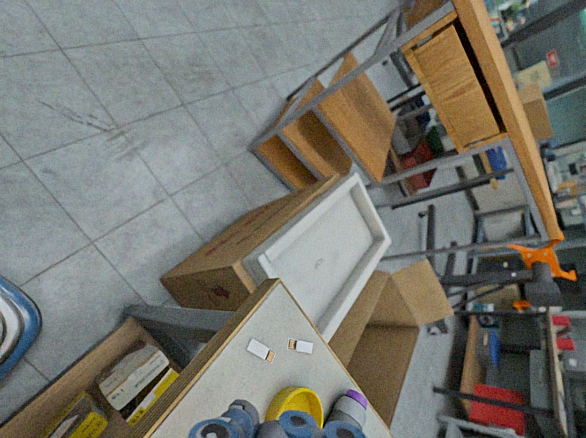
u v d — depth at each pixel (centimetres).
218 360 25.9
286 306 32.7
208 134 120.6
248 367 27.8
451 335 252.0
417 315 105.0
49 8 88.2
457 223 331.6
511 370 238.4
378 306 113.4
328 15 220.7
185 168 110.1
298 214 72.0
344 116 110.2
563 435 155.0
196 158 114.3
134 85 102.7
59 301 75.6
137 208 94.9
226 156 124.7
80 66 91.3
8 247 70.8
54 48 87.1
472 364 221.1
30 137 78.6
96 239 84.8
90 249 83.2
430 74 79.6
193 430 13.9
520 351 240.2
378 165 120.9
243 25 150.3
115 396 52.5
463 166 366.8
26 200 75.2
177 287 86.7
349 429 14.1
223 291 66.6
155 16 114.6
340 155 141.7
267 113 148.4
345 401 32.9
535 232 339.6
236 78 138.6
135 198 95.1
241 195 125.9
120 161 94.2
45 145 80.7
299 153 123.7
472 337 233.3
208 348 27.4
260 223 83.6
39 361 70.2
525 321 268.1
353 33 245.7
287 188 146.7
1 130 74.4
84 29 94.4
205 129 120.1
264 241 64.2
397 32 298.1
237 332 27.9
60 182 81.4
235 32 144.9
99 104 93.1
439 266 265.2
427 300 101.8
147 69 107.5
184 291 84.8
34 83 81.7
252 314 29.5
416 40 74.5
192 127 116.0
